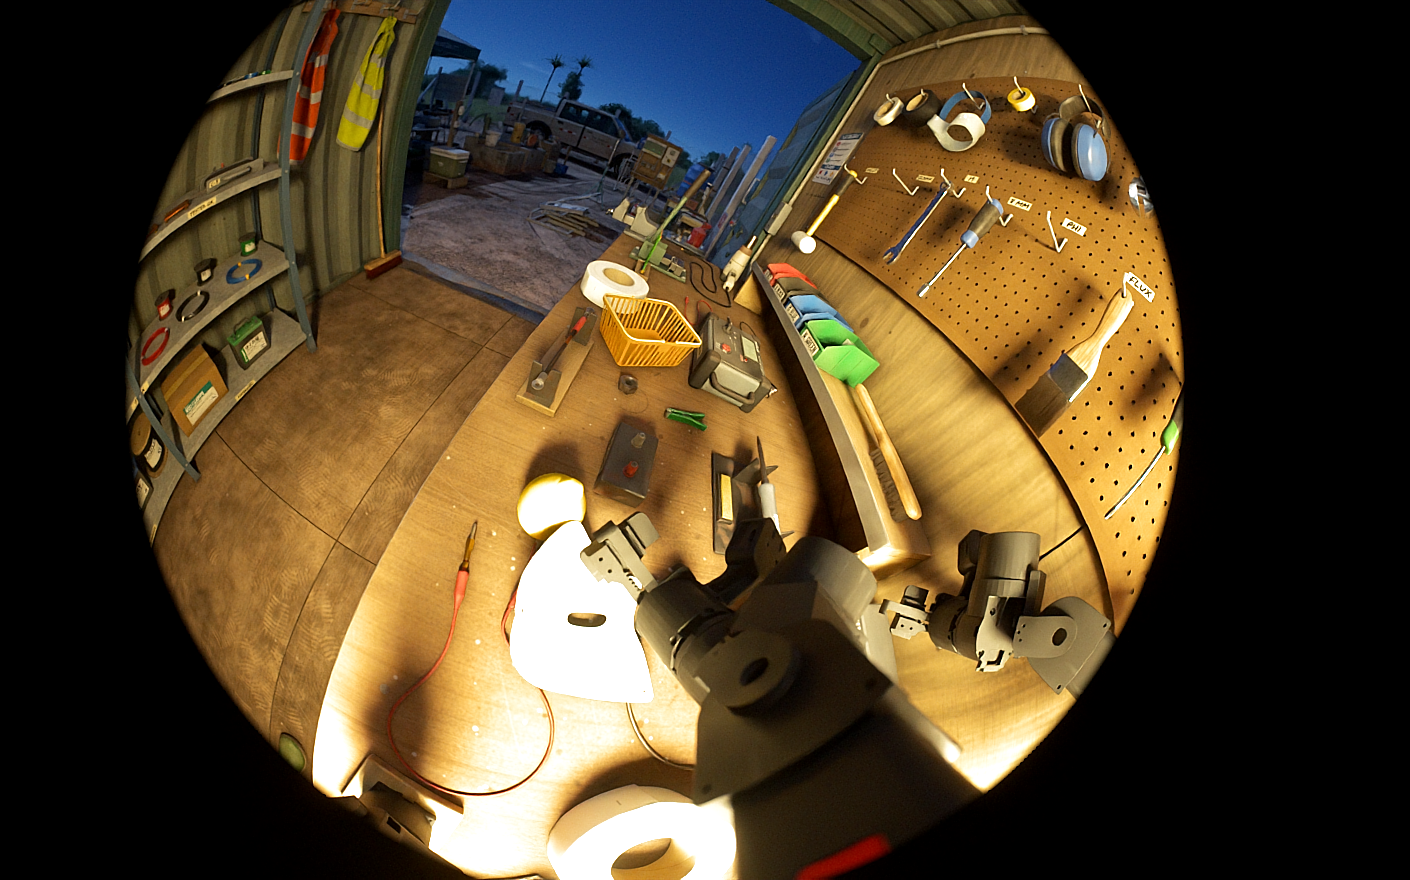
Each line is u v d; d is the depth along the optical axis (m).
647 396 0.533
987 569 0.144
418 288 1.670
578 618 0.251
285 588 0.442
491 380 1.479
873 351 0.574
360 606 0.161
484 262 2.204
